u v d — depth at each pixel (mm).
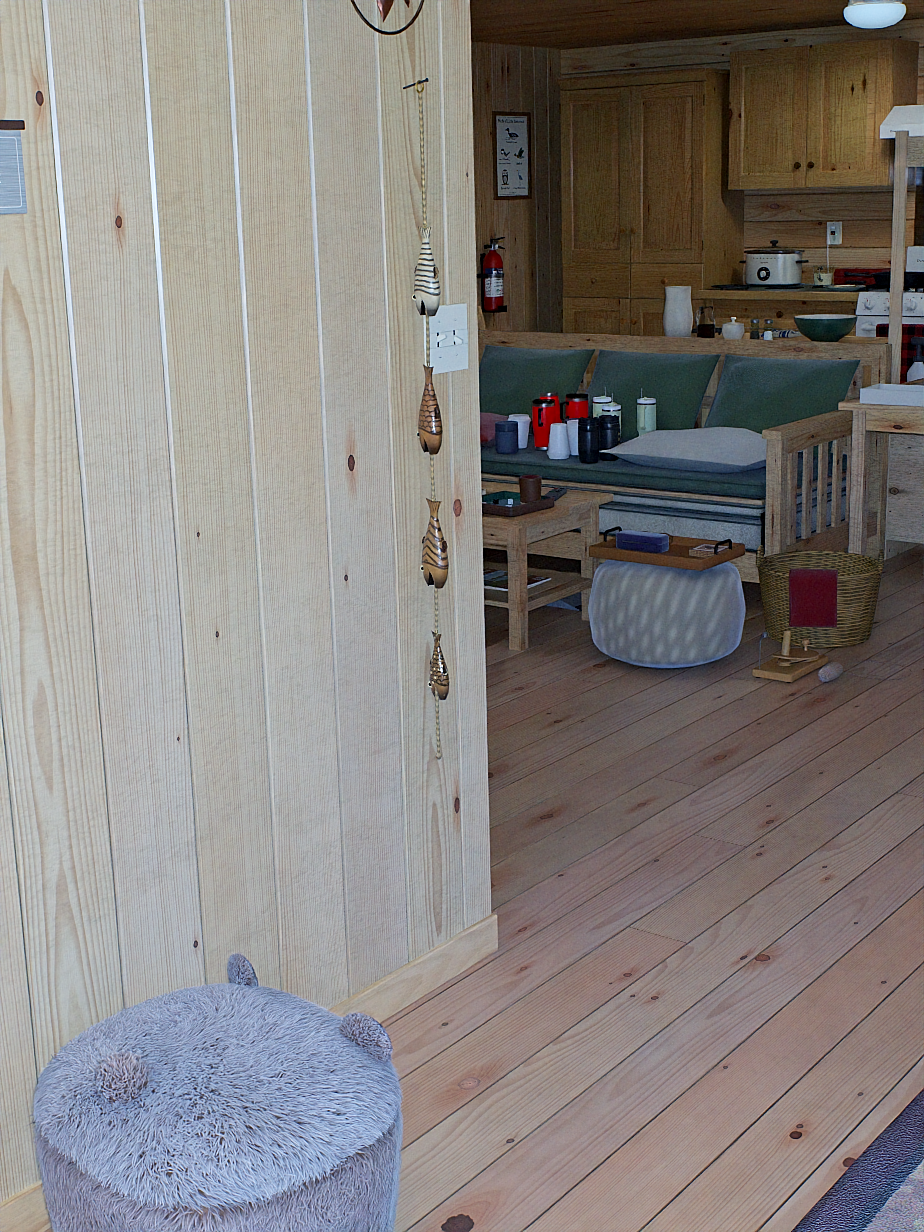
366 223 2684
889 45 7948
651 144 8680
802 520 5827
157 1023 2273
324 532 2697
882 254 8516
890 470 6388
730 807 3947
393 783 2926
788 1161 2511
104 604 2345
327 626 2732
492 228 9107
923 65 8191
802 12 7740
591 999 3030
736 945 3230
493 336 7204
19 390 2183
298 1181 2065
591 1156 2538
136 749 2429
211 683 2535
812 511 5987
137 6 2258
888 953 3179
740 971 3122
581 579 5632
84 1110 2126
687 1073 2768
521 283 9385
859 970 3113
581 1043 2875
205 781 2551
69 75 2183
